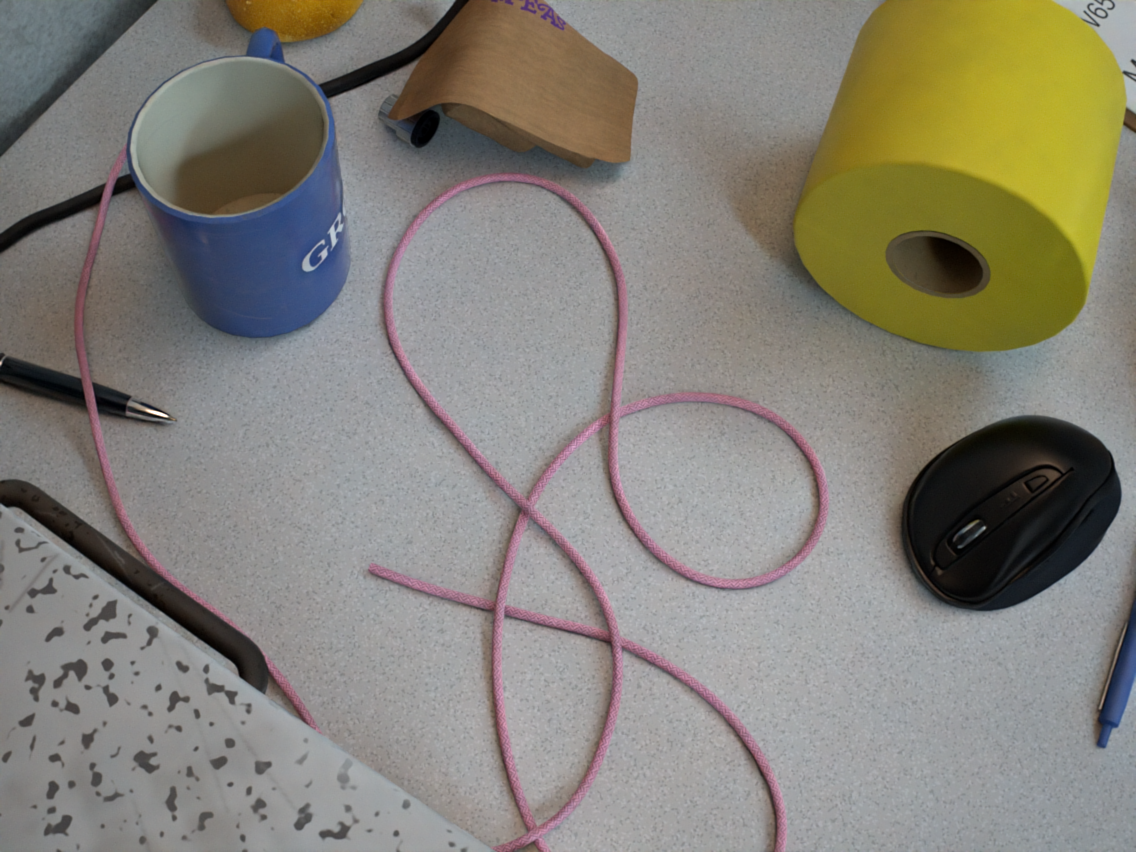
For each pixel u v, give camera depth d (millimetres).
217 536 568
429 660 549
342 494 578
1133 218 652
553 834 522
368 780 233
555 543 572
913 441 597
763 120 666
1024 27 540
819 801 530
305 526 571
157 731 235
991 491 556
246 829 229
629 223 638
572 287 623
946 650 557
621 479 585
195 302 590
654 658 549
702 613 561
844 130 551
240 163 609
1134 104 677
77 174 641
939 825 527
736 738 540
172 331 607
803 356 612
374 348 607
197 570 561
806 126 666
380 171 646
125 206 634
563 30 633
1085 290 539
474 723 539
